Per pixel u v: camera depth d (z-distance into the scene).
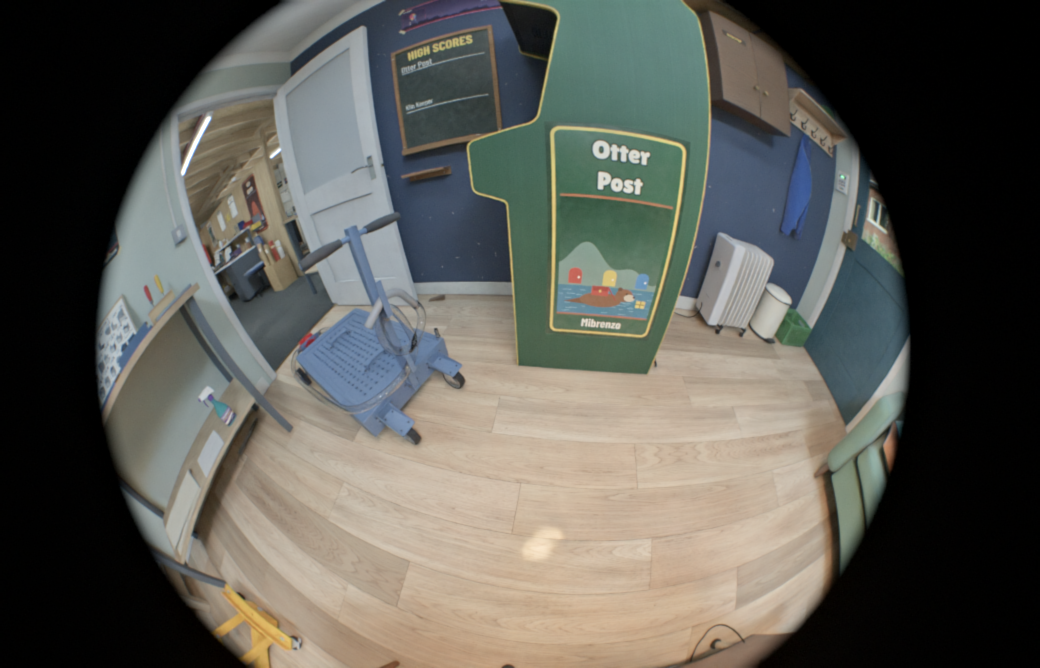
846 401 0.475
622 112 0.446
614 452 0.848
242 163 1.941
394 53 0.644
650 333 0.945
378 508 0.735
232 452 0.820
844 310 0.532
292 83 0.568
